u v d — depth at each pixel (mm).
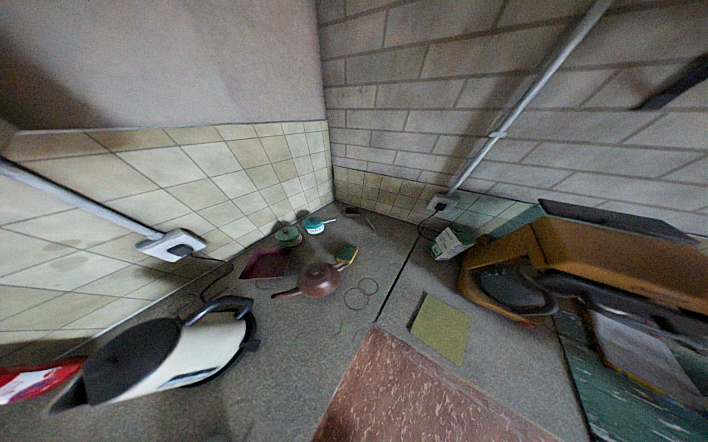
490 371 339
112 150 266
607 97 287
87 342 373
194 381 287
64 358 323
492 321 420
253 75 367
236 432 271
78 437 265
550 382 326
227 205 472
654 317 219
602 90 285
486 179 487
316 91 516
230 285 499
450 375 857
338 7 375
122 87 248
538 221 344
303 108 511
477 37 309
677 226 360
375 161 644
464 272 508
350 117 560
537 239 321
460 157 479
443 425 719
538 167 406
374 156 629
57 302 306
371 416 738
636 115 286
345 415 740
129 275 373
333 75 488
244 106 385
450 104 402
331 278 423
